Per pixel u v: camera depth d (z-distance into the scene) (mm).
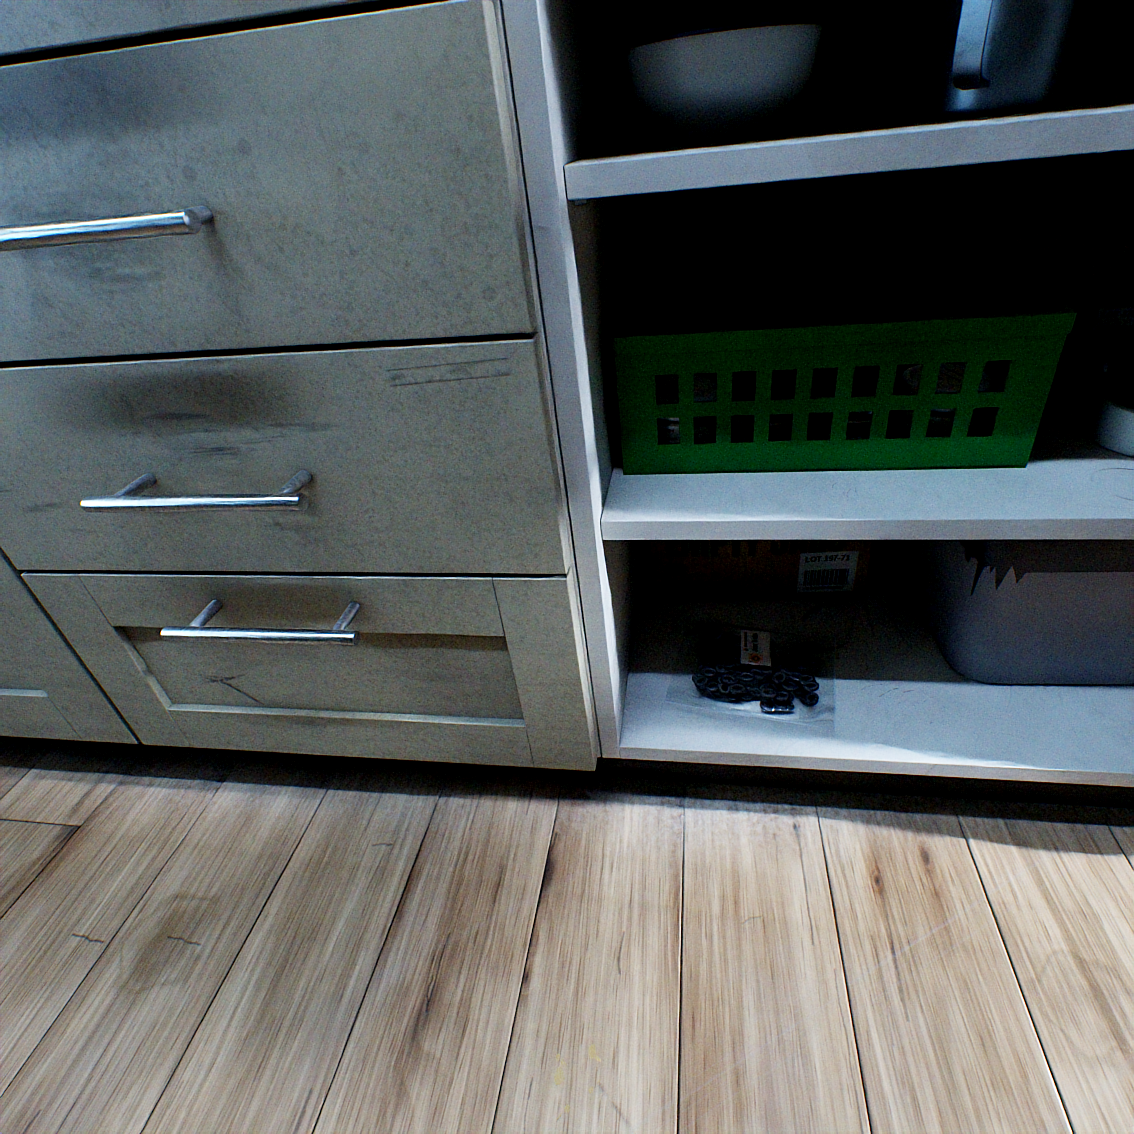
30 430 469
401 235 357
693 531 485
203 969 583
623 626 644
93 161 358
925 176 782
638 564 804
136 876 666
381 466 444
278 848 678
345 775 750
